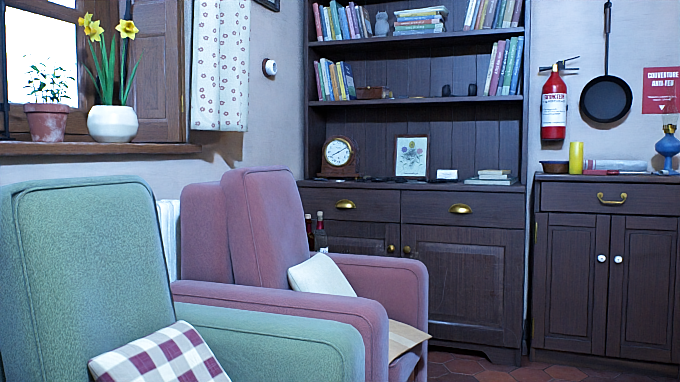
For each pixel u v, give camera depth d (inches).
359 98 107.62
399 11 103.33
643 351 88.25
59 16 68.98
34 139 54.90
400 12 103.55
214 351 43.75
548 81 98.50
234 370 43.17
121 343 37.47
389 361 53.62
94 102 74.69
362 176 111.18
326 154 110.79
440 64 108.15
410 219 97.31
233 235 57.99
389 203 98.47
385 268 67.24
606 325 90.44
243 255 57.71
